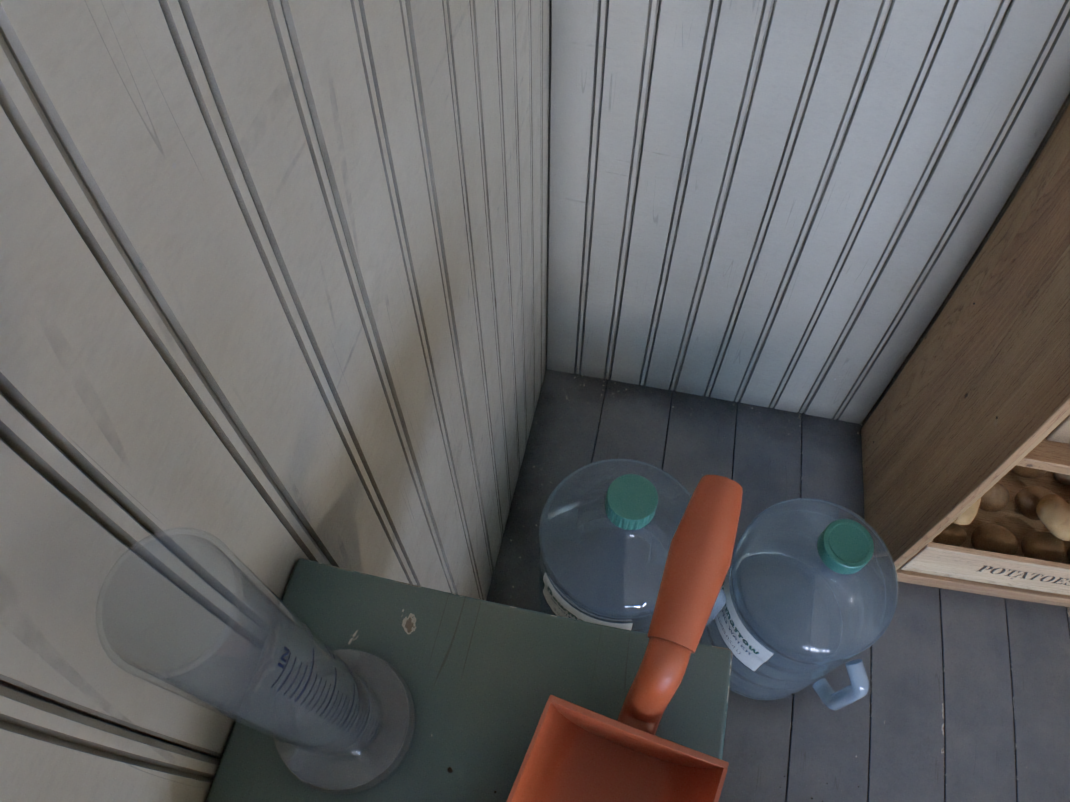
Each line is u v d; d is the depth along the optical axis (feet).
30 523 0.626
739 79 2.780
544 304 4.114
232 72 0.823
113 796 0.795
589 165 3.338
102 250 0.671
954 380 3.217
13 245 0.555
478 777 1.061
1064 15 2.178
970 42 2.383
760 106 2.859
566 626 1.202
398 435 1.812
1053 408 2.334
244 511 1.064
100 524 0.749
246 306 0.973
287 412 1.159
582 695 1.135
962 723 3.414
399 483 1.873
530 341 3.825
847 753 3.365
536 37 2.556
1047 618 3.718
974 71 2.473
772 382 4.366
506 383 3.288
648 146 3.160
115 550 0.765
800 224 3.321
